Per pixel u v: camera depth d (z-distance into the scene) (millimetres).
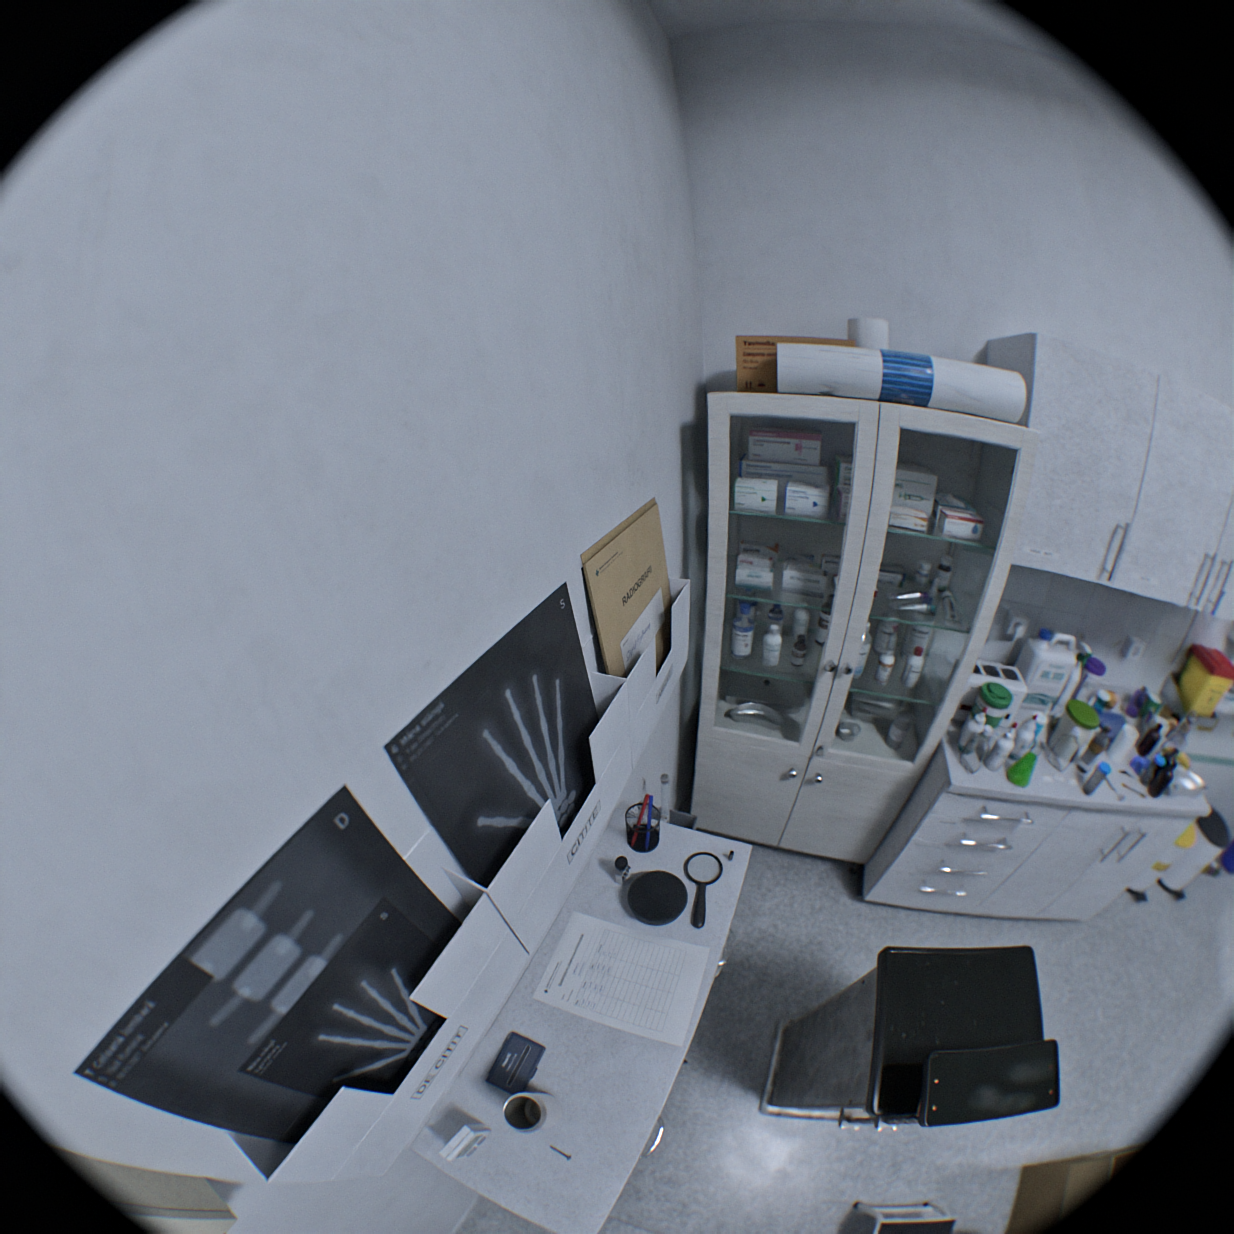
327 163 171
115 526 147
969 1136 479
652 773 1345
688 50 574
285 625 266
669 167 738
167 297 130
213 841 215
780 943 1365
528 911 519
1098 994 638
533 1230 510
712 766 1527
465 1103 465
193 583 199
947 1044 415
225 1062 169
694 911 780
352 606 319
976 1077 299
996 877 1018
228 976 202
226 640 225
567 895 846
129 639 164
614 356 660
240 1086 170
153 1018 134
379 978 337
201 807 209
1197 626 668
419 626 392
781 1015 1116
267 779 259
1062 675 962
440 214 283
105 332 106
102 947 121
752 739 1383
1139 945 672
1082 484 632
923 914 1299
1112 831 717
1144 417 451
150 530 167
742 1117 819
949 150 496
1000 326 738
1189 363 376
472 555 445
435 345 334
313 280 212
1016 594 1086
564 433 566
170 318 138
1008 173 443
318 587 287
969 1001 467
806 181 761
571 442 587
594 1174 355
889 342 938
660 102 617
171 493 175
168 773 188
